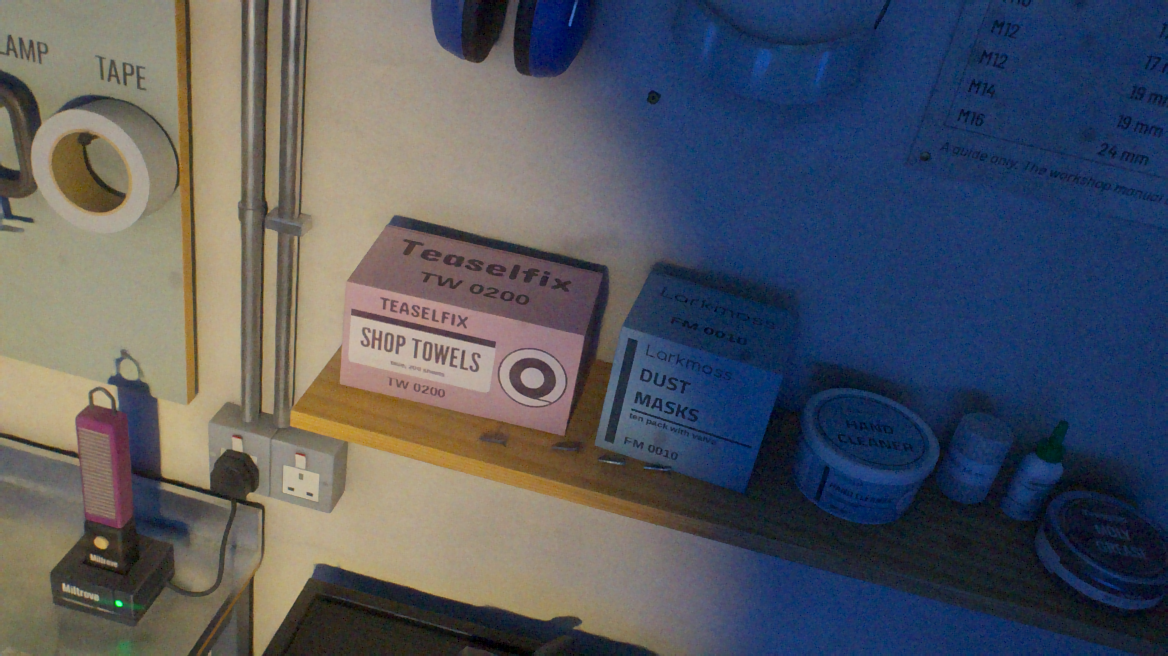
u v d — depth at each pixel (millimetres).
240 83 1000
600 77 932
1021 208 919
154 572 1164
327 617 1211
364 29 951
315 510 1261
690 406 911
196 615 1184
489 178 1001
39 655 1106
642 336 890
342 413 934
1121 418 1001
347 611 1223
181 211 1044
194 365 1184
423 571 1277
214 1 964
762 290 1005
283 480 1187
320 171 1031
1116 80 850
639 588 1225
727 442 918
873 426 953
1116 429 1008
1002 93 872
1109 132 871
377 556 1279
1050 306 959
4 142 1042
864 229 956
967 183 917
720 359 880
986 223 932
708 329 912
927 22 858
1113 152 879
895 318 994
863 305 993
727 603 1211
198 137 1038
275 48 976
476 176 1002
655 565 1203
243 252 1065
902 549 916
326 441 1174
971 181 913
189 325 1124
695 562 1189
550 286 964
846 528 926
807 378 1044
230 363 1173
